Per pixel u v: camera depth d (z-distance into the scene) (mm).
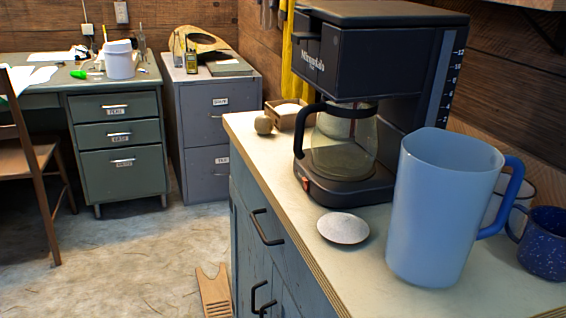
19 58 2121
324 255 625
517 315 536
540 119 744
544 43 718
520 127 785
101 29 2347
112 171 2036
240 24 2537
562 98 701
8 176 1658
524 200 650
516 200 649
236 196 1148
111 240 2029
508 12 776
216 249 2001
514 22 767
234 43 2646
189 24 2499
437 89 675
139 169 2081
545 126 737
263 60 2204
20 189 2403
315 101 1648
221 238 2077
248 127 1054
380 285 574
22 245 1970
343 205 724
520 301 558
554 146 726
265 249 927
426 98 677
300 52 720
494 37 813
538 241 584
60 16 2248
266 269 942
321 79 655
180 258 1934
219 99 2095
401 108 726
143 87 1922
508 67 792
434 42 635
